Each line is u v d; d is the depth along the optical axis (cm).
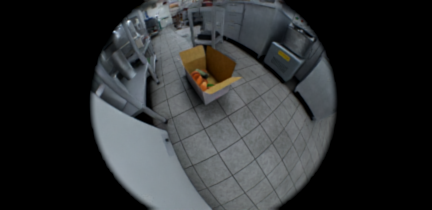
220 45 123.8
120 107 28.3
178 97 70.2
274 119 59.9
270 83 80.6
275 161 42.6
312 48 41.9
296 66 51.9
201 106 66.0
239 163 45.0
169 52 116.9
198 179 39.4
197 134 55.3
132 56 47.5
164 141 39.9
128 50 40.9
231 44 128.4
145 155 20.0
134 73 45.3
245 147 50.5
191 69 73.9
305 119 57.6
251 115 62.3
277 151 46.5
